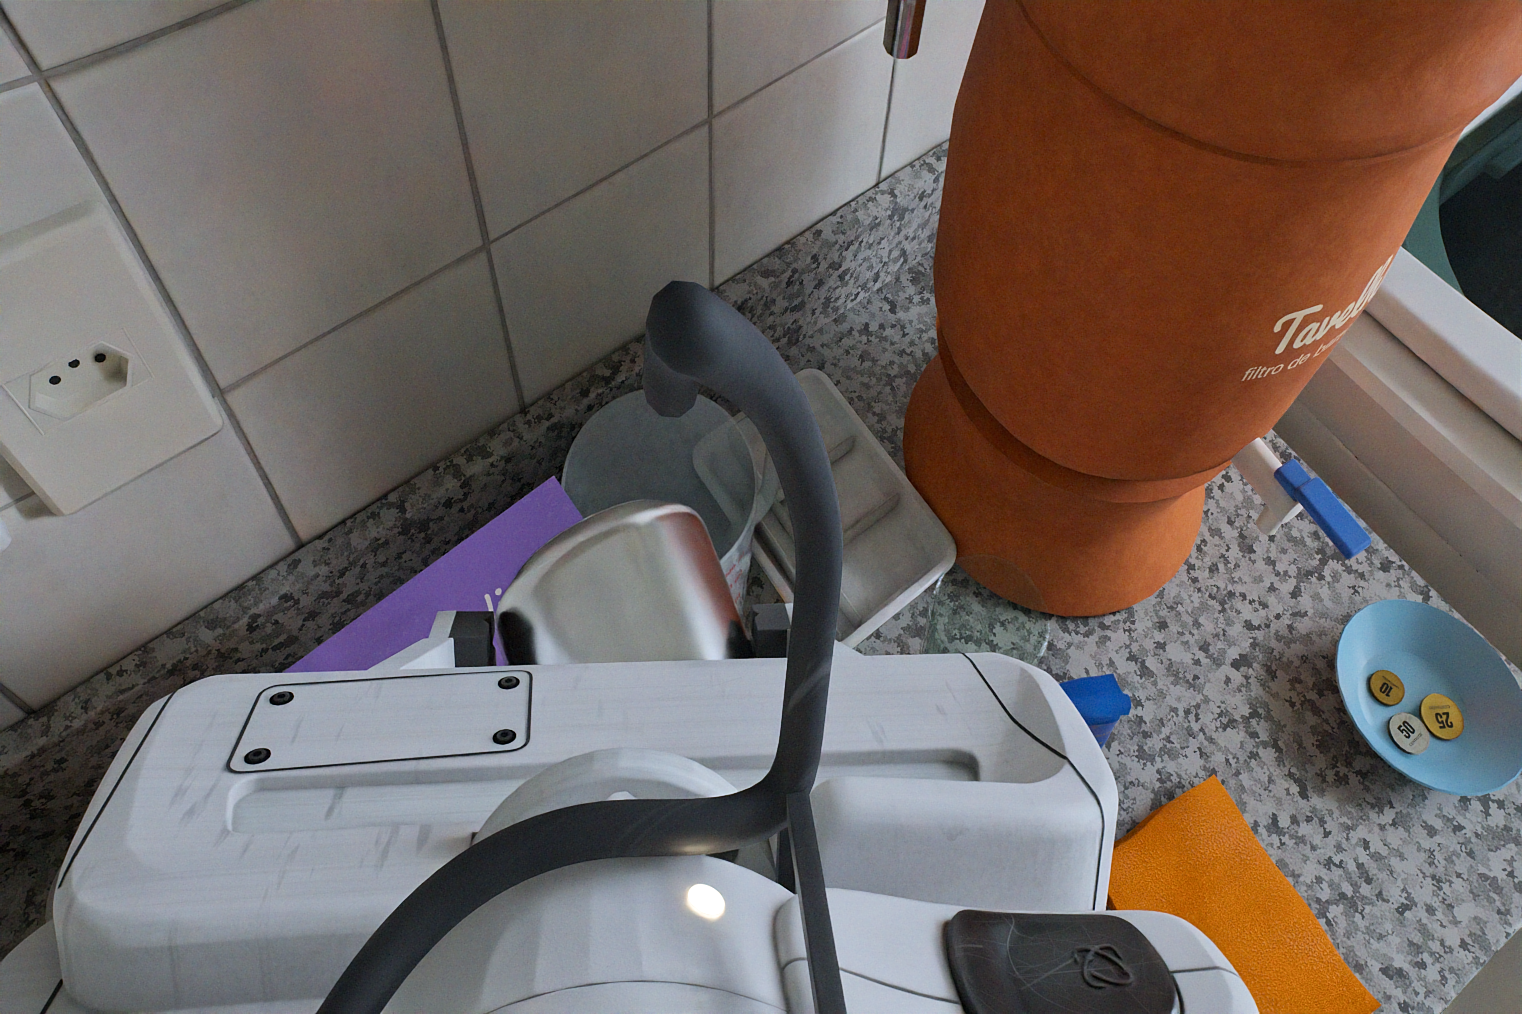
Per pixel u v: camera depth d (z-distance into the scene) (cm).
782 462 11.4
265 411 55.4
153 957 16.6
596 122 57.5
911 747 21.2
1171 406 53.2
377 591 66.6
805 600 12.9
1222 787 64.6
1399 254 79.2
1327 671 69.3
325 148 48.4
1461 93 41.8
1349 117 41.1
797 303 76.8
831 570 12.6
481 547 49.6
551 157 57.0
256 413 55.1
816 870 12.6
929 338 81.0
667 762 18.0
